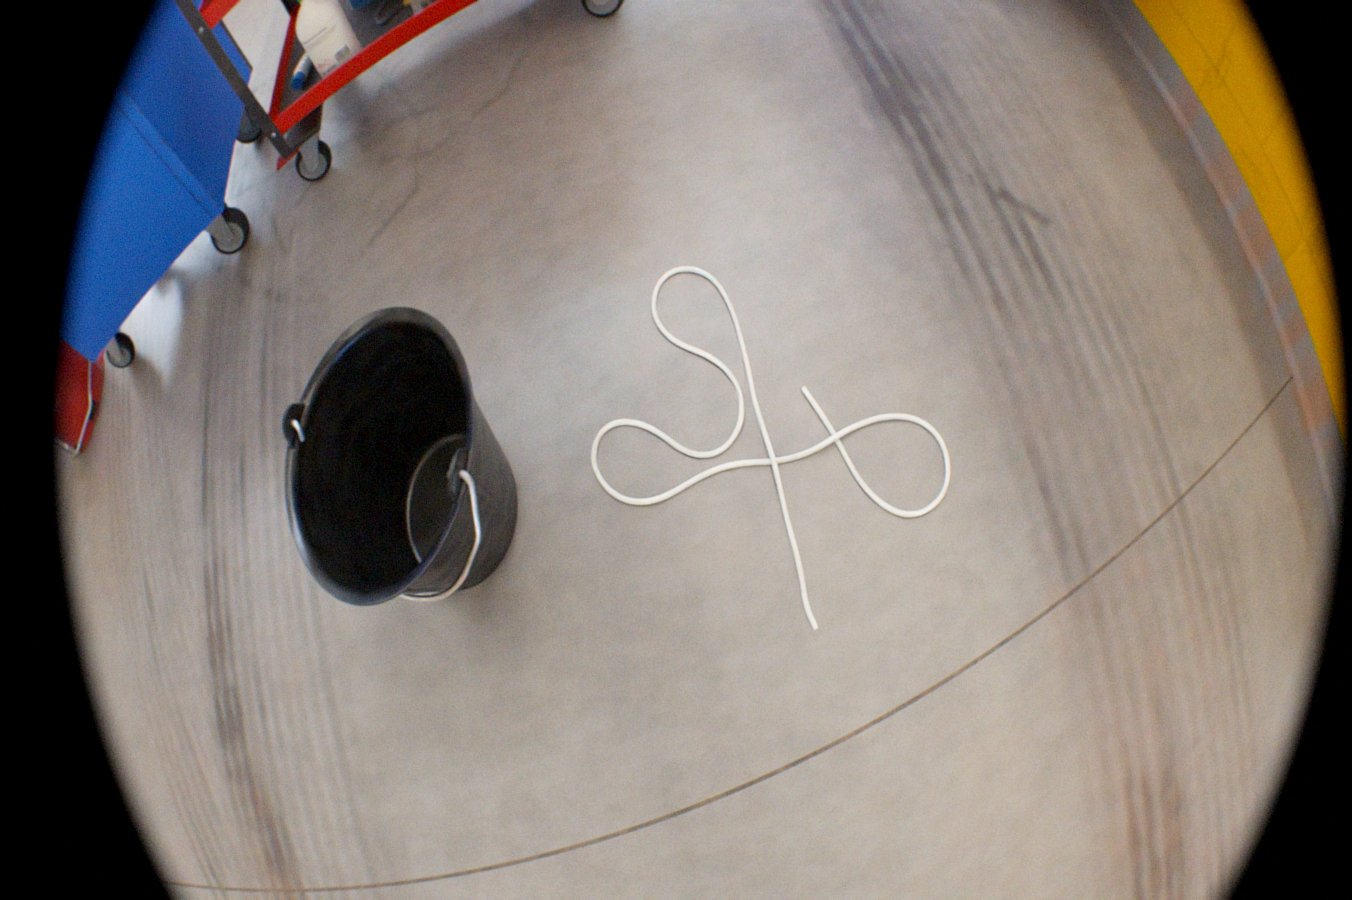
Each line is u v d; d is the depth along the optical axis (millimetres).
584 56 1124
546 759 788
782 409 893
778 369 909
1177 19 865
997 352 887
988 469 841
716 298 948
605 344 944
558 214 1018
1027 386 868
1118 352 868
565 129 1071
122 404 1066
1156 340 866
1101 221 937
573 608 842
